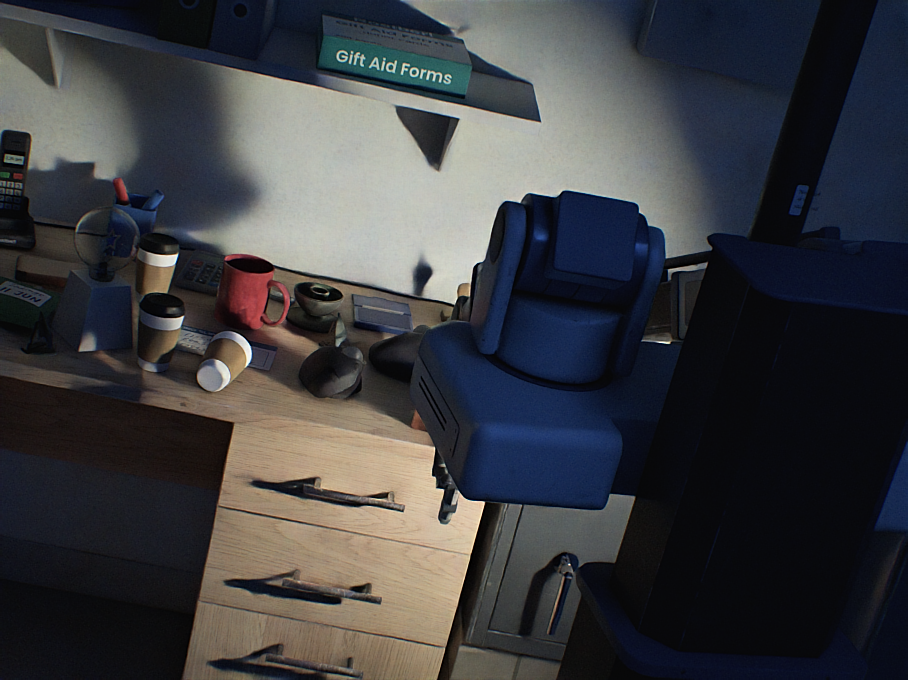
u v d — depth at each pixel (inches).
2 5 101.90
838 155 116.01
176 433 121.10
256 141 115.13
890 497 73.30
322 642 104.63
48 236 113.81
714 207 117.38
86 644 122.94
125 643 124.14
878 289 64.83
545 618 111.53
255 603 103.48
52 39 106.52
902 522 74.09
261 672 105.44
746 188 116.86
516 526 110.25
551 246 69.76
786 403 63.82
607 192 116.85
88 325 98.61
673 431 67.22
